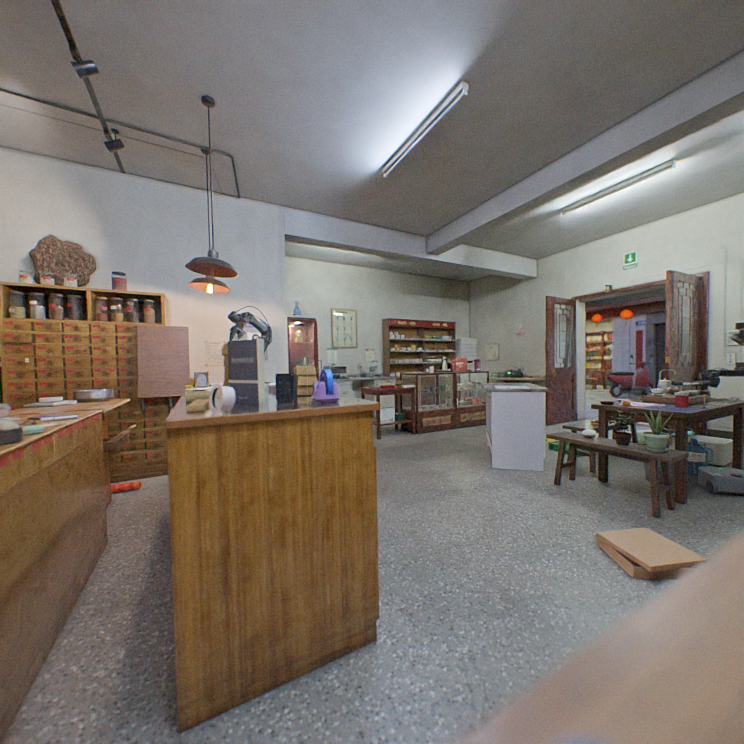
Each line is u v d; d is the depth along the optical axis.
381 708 1.069
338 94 2.584
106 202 3.492
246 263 4.162
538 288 6.823
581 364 6.226
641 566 1.775
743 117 2.915
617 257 5.524
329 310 6.755
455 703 1.080
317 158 3.374
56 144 3.095
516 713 0.205
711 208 4.501
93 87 2.480
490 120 2.891
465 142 3.173
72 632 1.403
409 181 3.829
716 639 0.256
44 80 2.413
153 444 3.396
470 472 3.365
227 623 1.063
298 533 1.168
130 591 1.656
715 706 0.207
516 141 3.172
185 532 1.002
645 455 2.366
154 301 3.688
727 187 4.100
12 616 1.067
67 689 1.153
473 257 5.992
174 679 1.182
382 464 3.691
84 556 1.708
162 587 1.681
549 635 1.342
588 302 6.243
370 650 1.287
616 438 2.610
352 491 1.266
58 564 1.408
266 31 2.090
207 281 3.085
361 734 0.995
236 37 2.124
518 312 7.269
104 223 3.487
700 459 3.139
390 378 6.781
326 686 1.146
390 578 1.718
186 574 1.005
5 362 2.875
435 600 1.552
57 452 1.439
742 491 2.636
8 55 2.218
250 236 4.178
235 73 2.383
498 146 3.240
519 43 2.199
